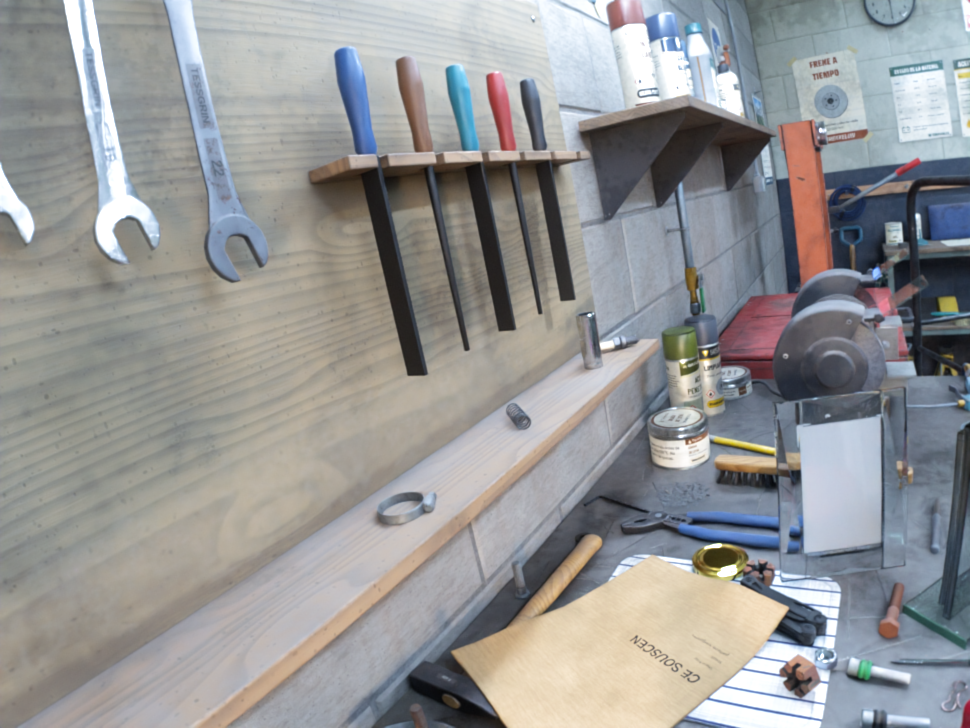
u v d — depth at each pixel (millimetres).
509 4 753
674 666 529
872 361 771
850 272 1000
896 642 477
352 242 518
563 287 777
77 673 309
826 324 780
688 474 920
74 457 322
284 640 335
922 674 431
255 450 432
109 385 342
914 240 1592
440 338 617
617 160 976
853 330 760
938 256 2527
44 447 307
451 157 554
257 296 437
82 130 324
